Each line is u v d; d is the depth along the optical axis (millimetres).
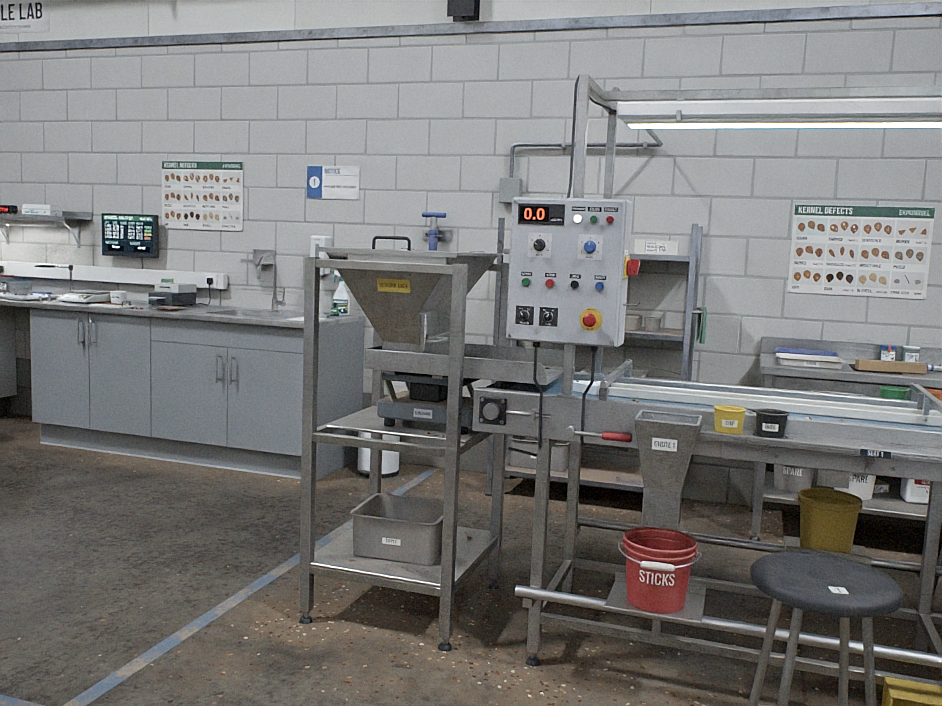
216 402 4987
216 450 5099
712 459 4786
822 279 4507
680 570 2505
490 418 2759
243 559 3670
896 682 2462
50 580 3368
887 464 2432
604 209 2468
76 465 5029
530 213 2534
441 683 2700
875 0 4298
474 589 3451
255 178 5503
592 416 2684
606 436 2642
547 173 4909
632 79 4709
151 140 5719
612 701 2634
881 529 4445
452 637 3020
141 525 4044
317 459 4904
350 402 5258
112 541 3820
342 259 2945
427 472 5190
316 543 3898
